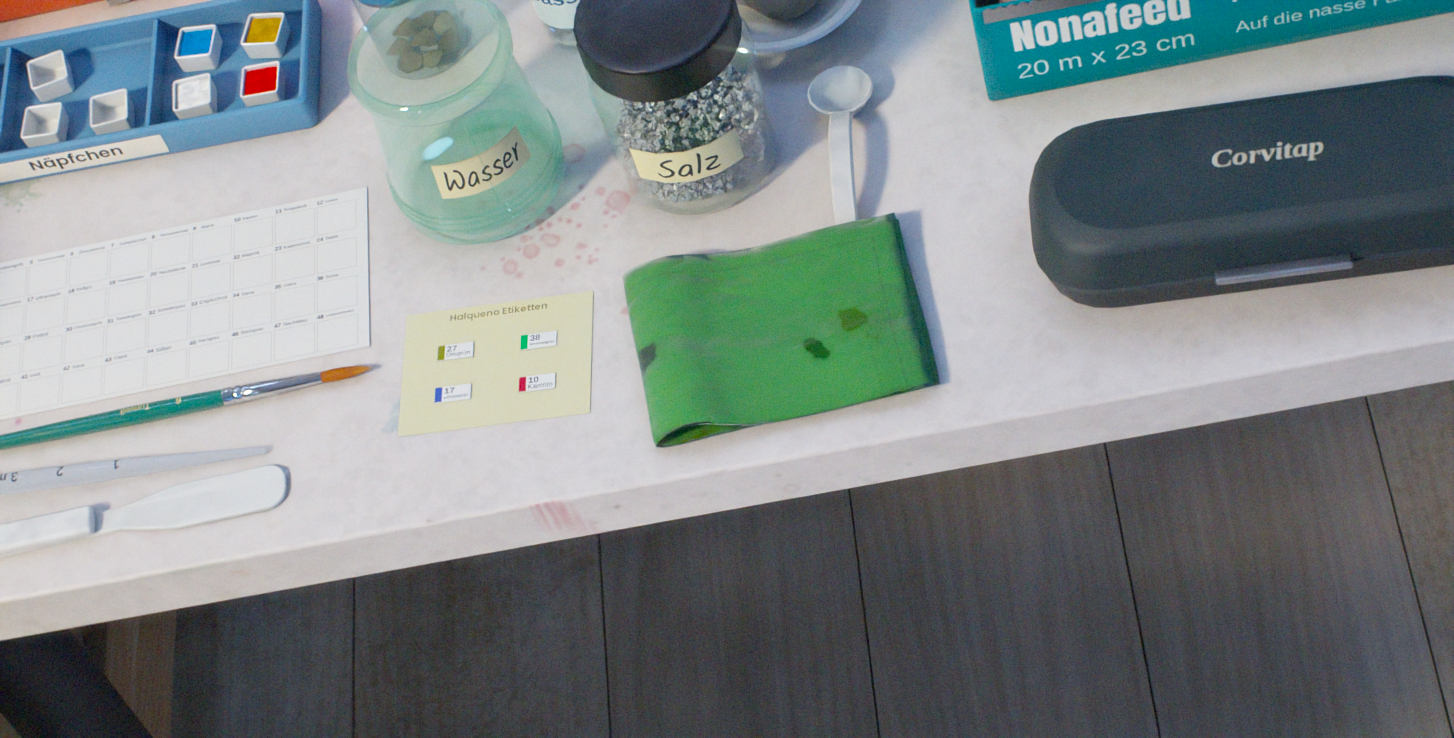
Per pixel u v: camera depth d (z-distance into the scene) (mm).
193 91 1082
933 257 980
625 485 951
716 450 952
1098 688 1709
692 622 1793
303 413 996
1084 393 935
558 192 1032
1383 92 934
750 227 1004
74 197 1079
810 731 1731
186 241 1053
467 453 972
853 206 990
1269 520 1752
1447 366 932
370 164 1058
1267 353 930
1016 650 1735
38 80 1111
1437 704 1659
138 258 1053
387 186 1050
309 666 1832
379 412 990
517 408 978
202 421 1003
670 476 950
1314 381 933
